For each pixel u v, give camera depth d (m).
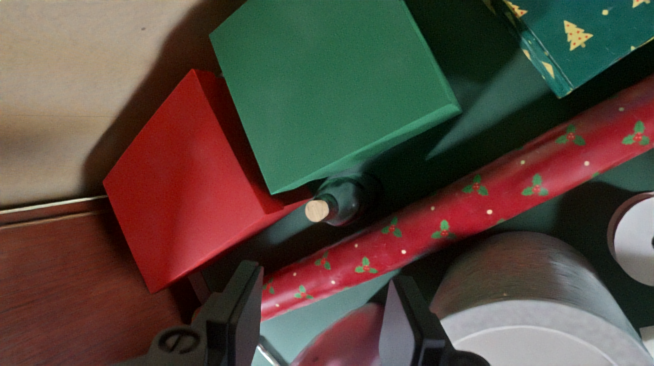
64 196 0.567
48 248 0.473
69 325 0.450
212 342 0.078
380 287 0.345
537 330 0.159
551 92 0.257
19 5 0.226
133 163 0.364
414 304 0.096
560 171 0.223
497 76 0.274
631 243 0.225
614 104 0.208
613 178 0.244
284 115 0.249
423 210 0.274
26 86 0.301
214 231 0.316
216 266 0.446
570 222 0.262
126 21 0.301
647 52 0.222
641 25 0.179
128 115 0.452
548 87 0.258
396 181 0.325
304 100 0.240
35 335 0.409
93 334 0.471
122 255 0.570
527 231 0.275
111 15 0.284
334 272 0.311
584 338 0.148
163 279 0.364
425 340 0.079
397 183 0.325
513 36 0.257
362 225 0.346
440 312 0.193
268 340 0.423
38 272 0.447
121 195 0.382
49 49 0.278
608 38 0.188
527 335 0.161
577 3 0.193
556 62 0.204
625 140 0.202
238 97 0.266
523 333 0.162
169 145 0.331
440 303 0.212
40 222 0.462
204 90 0.305
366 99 0.221
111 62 0.340
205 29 0.373
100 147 0.487
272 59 0.248
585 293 0.167
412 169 0.317
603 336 0.144
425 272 0.323
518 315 0.161
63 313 0.451
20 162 0.406
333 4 0.222
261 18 0.248
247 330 0.094
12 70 0.275
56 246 0.484
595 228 0.254
